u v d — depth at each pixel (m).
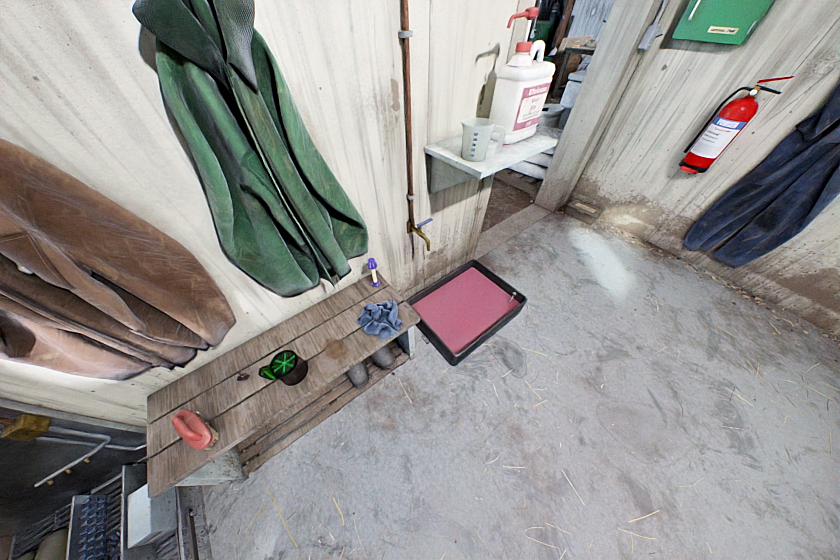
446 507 0.945
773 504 0.870
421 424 1.145
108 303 0.504
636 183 1.784
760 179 1.254
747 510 0.868
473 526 0.904
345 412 1.194
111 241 0.514
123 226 0.499
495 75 0.890
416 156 0.912
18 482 0.696
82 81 0.378
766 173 1.237
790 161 1.134
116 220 0.483
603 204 2.041
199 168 0.507
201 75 0.417
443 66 0.751
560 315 1.496
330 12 0.517
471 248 1.661
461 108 0.895
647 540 0.844
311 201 0.681
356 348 0.930
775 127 1.161
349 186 0.823
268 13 0.463
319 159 0.655
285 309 0.997
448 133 0.934
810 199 1.154
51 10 0.318
